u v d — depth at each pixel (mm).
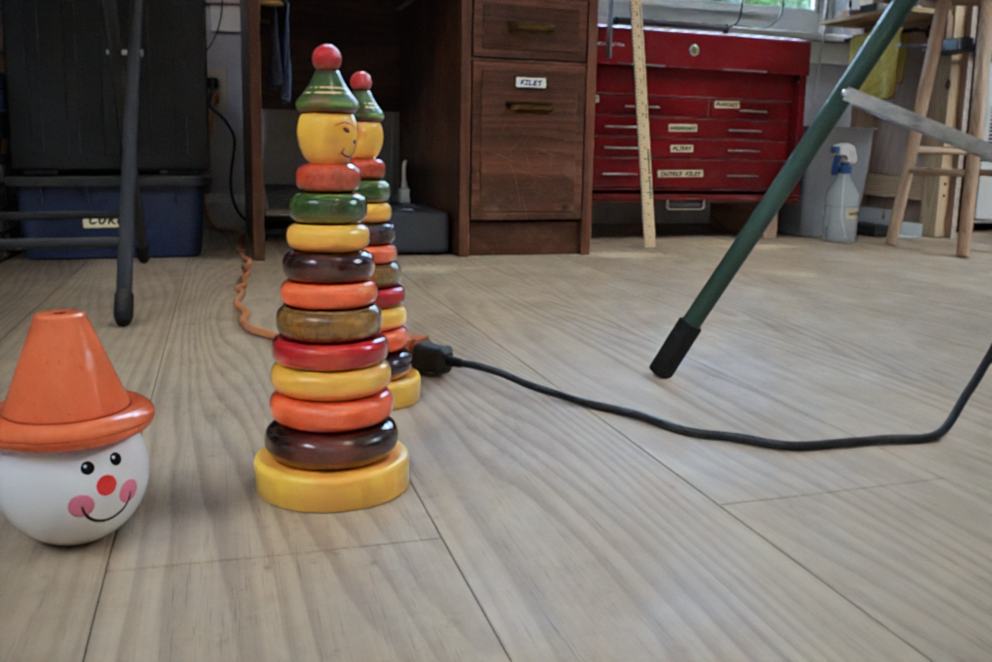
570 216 1847
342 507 544
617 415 755
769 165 2315
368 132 733
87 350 472
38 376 459
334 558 484
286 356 544
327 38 2224
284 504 547
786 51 2227
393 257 760
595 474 618
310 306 539
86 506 463
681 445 682
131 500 485
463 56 1722
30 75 1621
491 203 1790
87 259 1669
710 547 506
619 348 1008
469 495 577
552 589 455
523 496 577
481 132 1758
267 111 2340
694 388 845
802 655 397
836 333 1115
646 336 1075
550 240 1866
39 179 1594
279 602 436
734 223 2463
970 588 460
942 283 1575
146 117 1692
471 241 1818
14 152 1640
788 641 409
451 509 554
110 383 480
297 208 540
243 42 1952
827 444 674
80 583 448
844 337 1092
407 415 744
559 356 964
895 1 774
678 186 2252
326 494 541
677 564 485
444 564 480
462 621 423
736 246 842
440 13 1870
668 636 412
